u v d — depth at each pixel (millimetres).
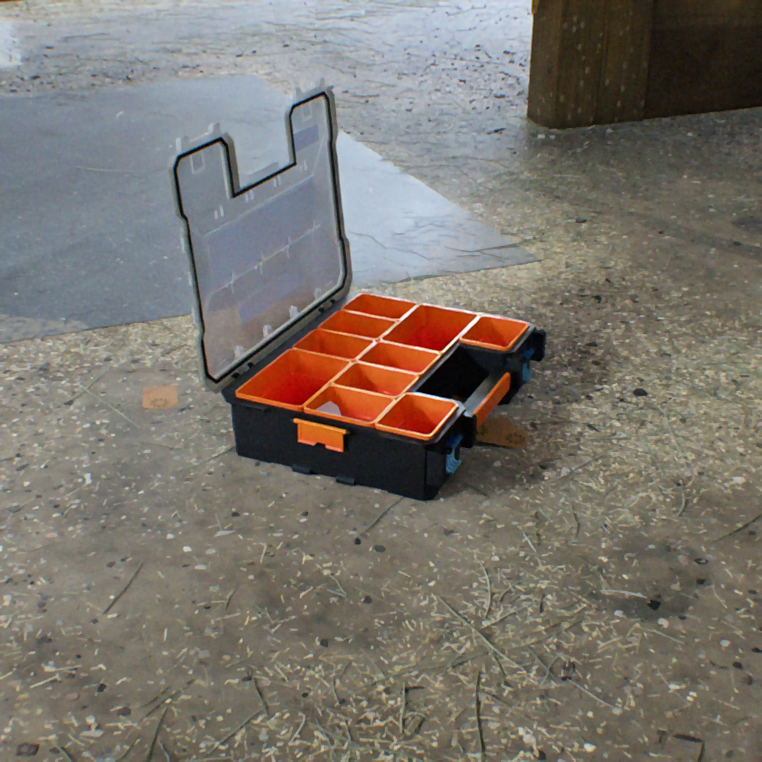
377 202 2674
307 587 1389
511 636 1310
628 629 1323
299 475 1615
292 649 1289
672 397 1831
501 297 2187
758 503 1557
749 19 3368
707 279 2277
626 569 1425
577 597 1375
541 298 2185
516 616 1343
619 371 1913
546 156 3033
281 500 1558
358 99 3572
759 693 1231
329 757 1145
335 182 1893
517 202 2691
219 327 2050
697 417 1774
